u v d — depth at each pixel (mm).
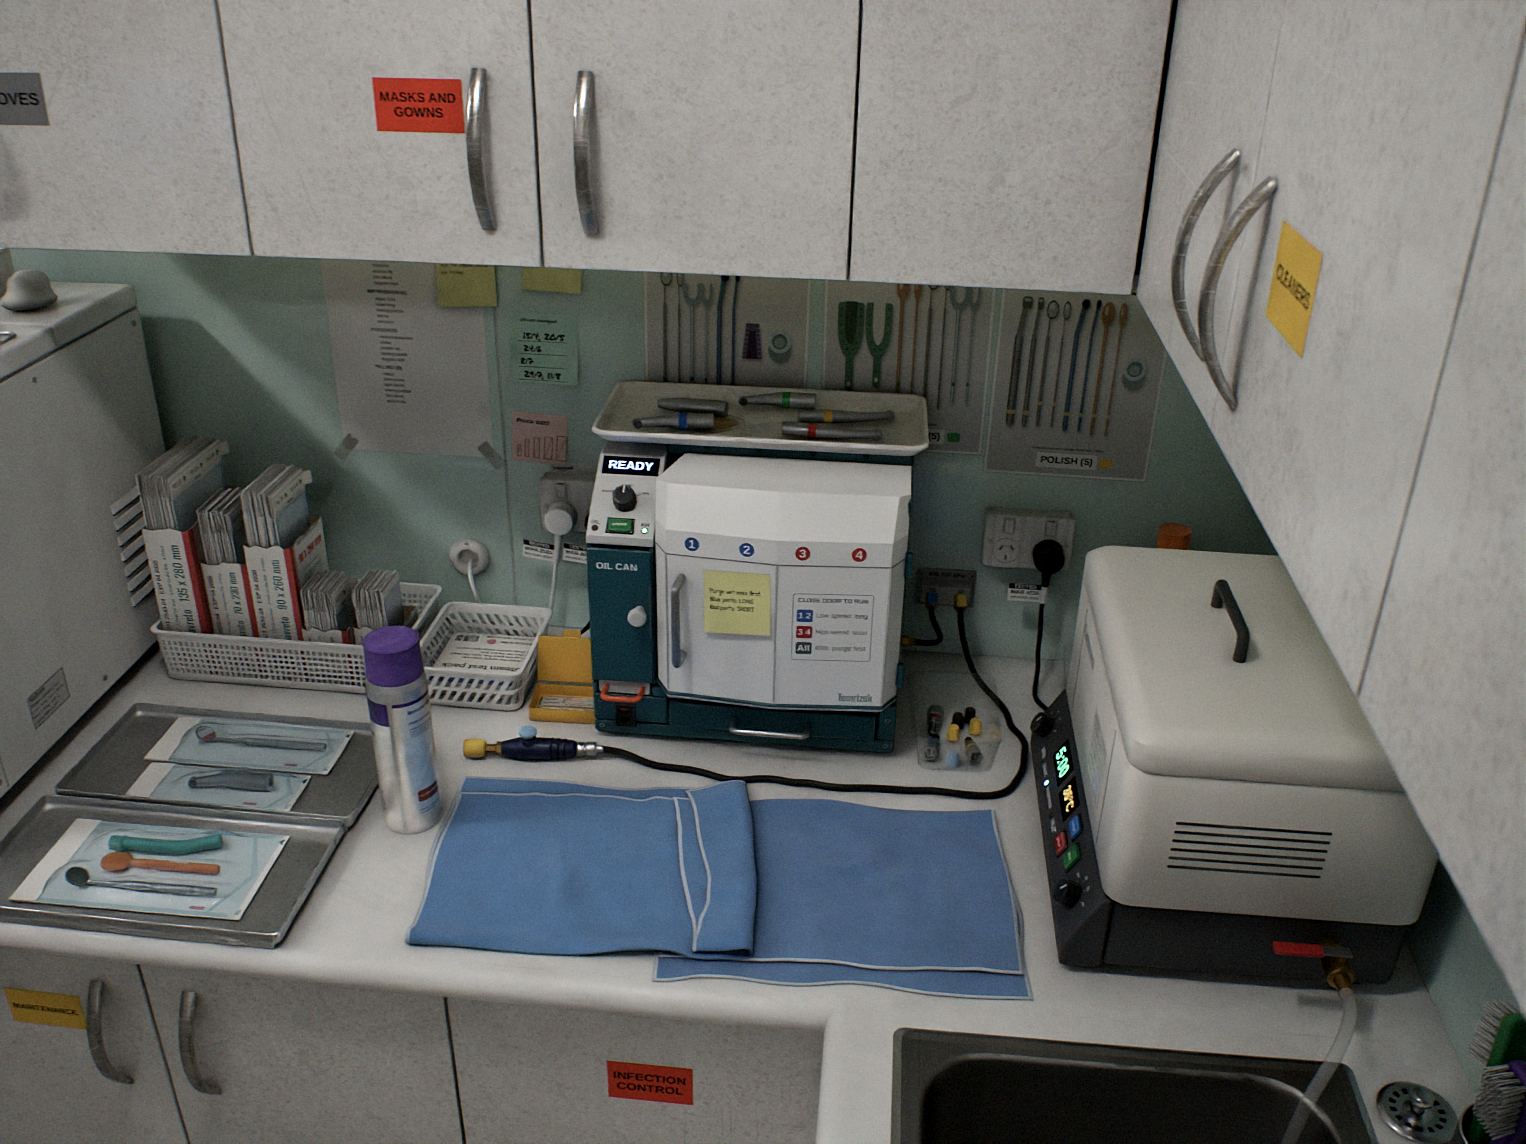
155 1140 1472
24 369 1460
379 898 1375
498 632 1852
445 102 1253
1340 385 680
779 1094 1329
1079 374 1638
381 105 1260
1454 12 558
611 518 1523
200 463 1694
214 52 1253
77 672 1599
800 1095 1326
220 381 1768
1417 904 1210
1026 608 1798
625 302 1661
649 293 1651
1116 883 1238
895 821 1501
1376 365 630
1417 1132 1121
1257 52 875
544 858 1431
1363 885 1203
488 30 1219
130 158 1309
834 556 1457
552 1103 1370
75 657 1594
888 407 1657
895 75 1201
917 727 1679
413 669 1389
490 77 1238
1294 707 1200
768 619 1494
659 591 1529
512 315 1683
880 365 1661
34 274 1555
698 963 1299
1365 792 1158
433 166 1282
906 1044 1210
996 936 1337
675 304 1653
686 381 1698
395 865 1422
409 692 1392
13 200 1341
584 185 1245
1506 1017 998
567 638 1705
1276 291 802
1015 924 1353
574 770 1583
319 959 1297
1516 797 466
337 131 1276
